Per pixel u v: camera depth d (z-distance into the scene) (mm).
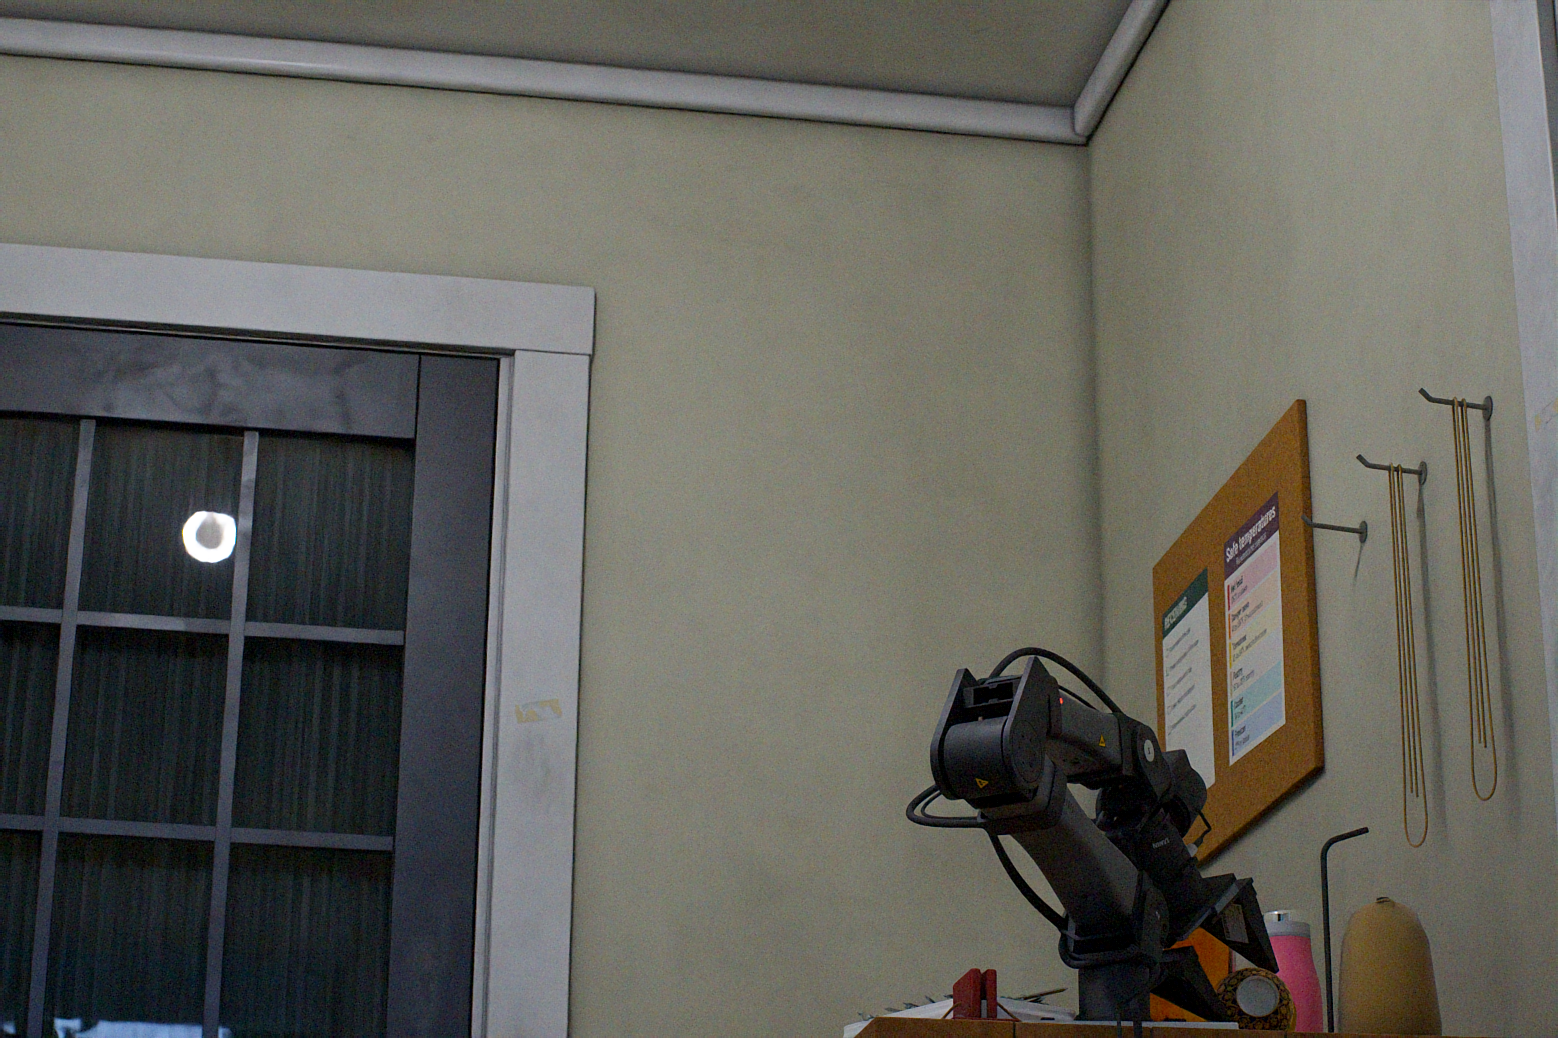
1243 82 3887
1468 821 2980
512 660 4206
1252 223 3812
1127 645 4251
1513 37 2945
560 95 4520
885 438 4440
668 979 4112
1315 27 3614
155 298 4294
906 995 4162
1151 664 4126
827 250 4527
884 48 4494
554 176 4491
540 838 4128
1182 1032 2628
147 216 4358
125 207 4357
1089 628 4393
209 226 4369
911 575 4374
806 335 4474
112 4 4376
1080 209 4625
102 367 4268
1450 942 3002
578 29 4446
